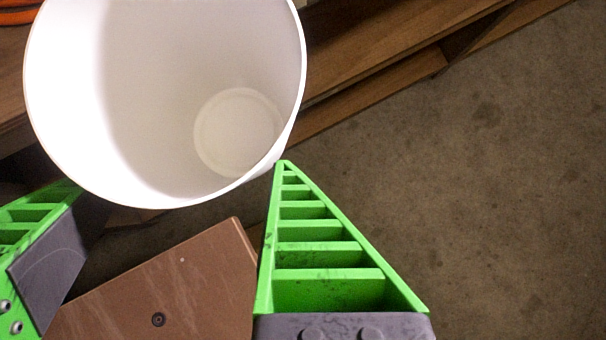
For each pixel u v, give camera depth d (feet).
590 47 4.033
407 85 3.497
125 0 0.506
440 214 3.852
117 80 0.569
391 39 2.199
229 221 0.957
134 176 0.514
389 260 3.804
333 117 3.455
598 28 4.053
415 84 3.967
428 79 3.974
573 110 3.969
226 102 0.808
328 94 2.287
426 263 3.807
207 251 0.950
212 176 0.745
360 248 0.348
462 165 3.900
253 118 0.802
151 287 0.940
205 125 0.805
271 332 0.266
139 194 0.453
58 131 0.448
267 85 0.746
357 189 3.861
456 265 3.810
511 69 3.998
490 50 4.012
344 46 2.191
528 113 3.959
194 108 0.788
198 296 0.940
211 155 0.799
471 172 3.895
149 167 0.579
